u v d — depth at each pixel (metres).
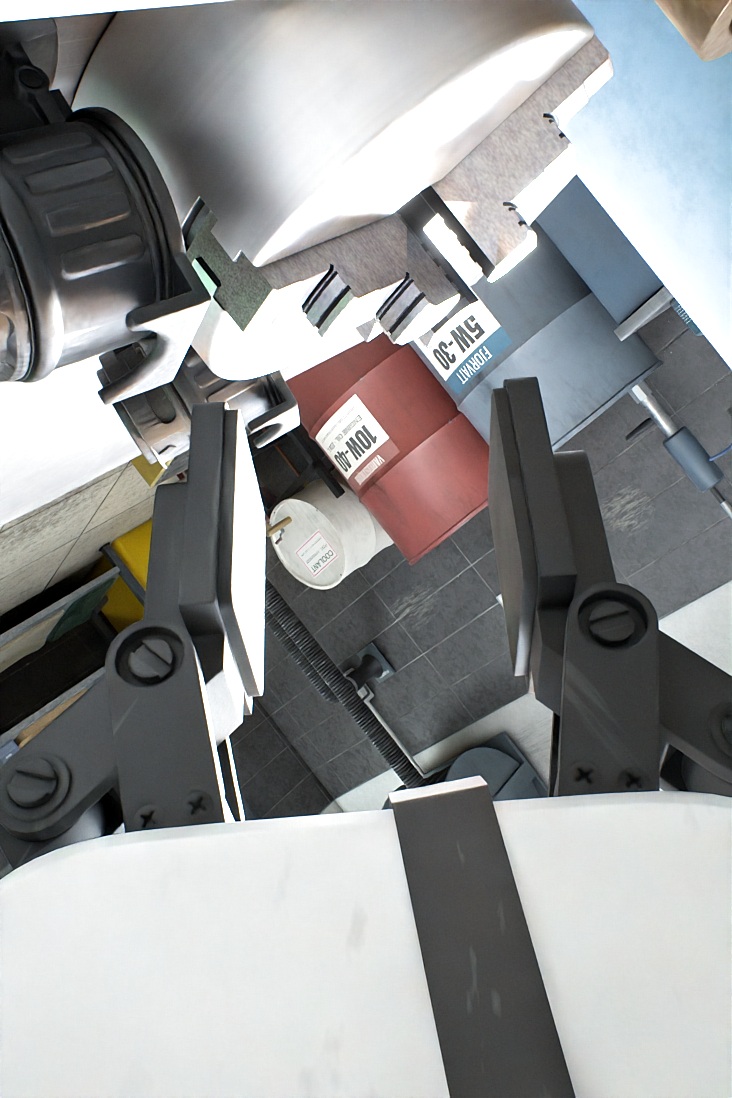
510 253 0.255
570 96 0.246
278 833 0.118
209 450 0.158
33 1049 0.104
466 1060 0.098
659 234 0.374
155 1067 0.102
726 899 0.110
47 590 5.114
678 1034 0.101
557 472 0.162
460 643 4.687
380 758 5.432
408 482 3.486
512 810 0.118
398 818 0.117
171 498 0.163
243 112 0.211
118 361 0.321
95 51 0.221
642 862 0.113
